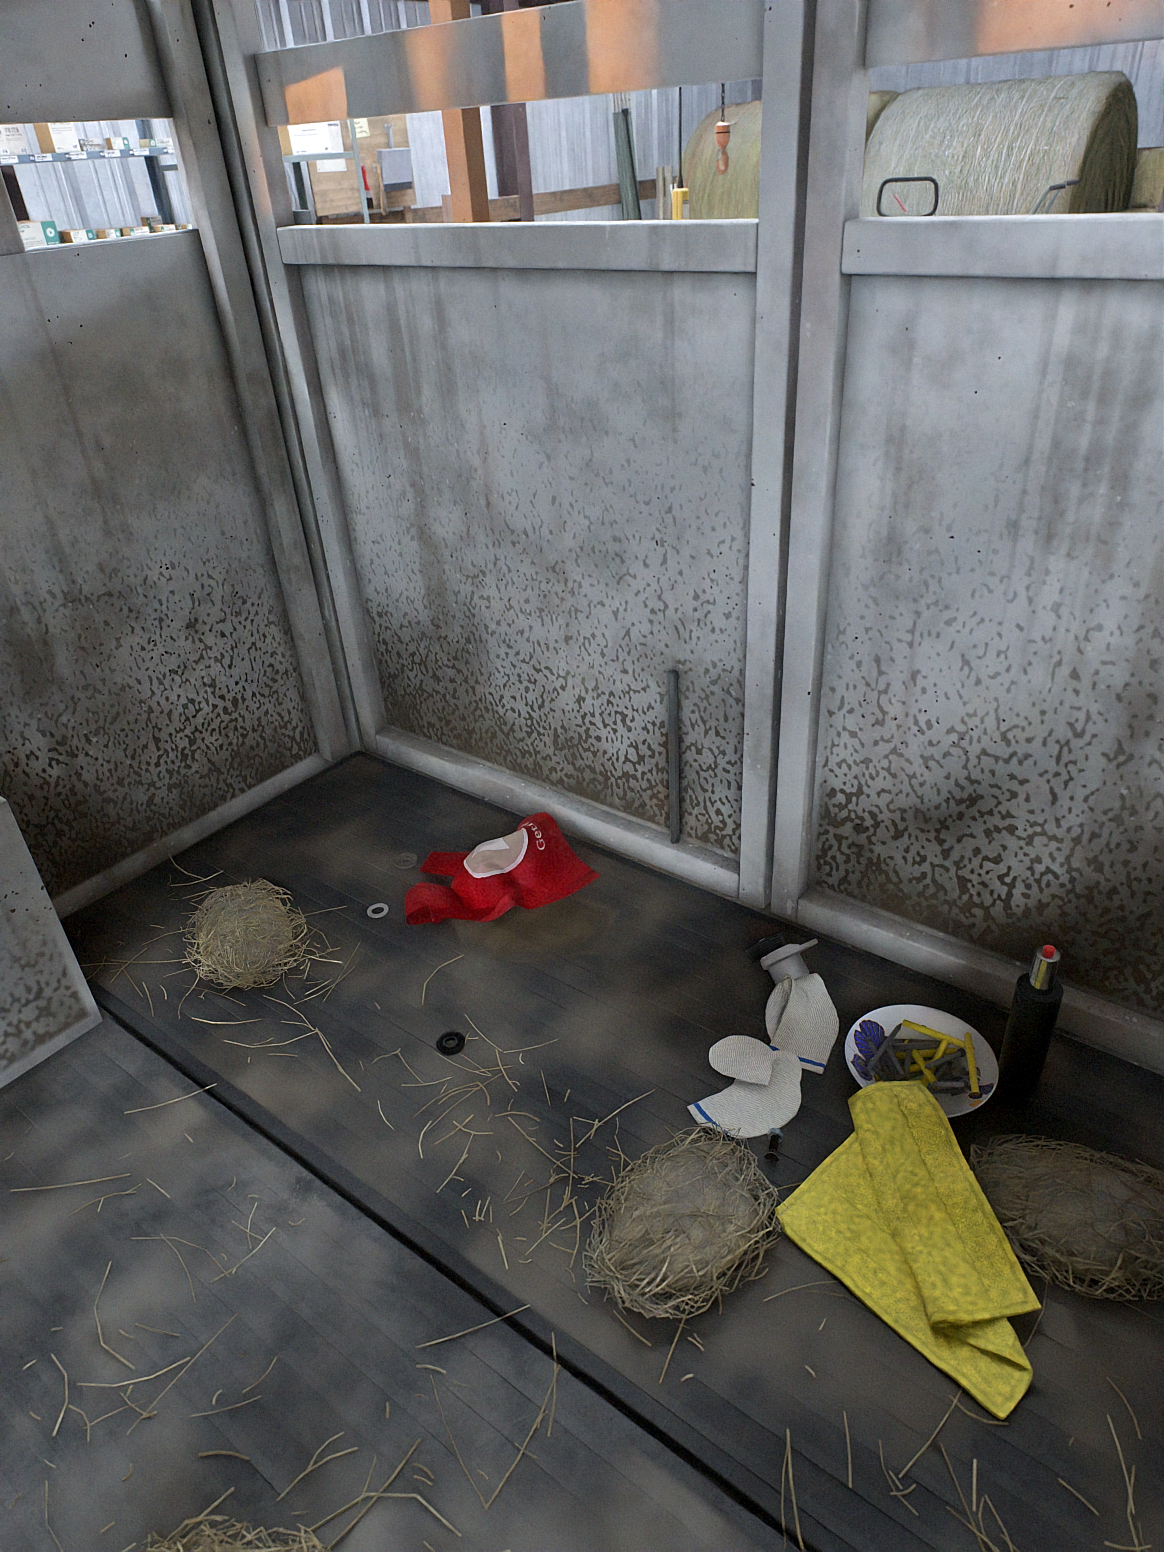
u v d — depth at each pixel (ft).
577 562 5.081
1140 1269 3.369
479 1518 2.985
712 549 4.548
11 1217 3.945
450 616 5.878
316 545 6.174
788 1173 3.903
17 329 4.724
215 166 5.075
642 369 4.346
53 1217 3.934
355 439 5.681
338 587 6.255
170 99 4.913
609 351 4.405
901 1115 3.909
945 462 3.740
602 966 4.938
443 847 5.857
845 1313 3.433
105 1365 3.430
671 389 4.304
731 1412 3.190
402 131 20.618
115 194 17.428
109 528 5.339
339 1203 3.910
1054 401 3.424
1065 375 3.368
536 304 4.526
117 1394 3.350
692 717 5.083
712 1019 4.601
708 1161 3.774
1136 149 24.970
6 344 4.706
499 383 4.863
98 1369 3.420
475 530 5.425
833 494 4.050
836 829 4.842
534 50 3.956
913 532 3.937
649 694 5.192
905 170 23.996
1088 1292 3.444
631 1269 3.431
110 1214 3.930
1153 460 3.324
